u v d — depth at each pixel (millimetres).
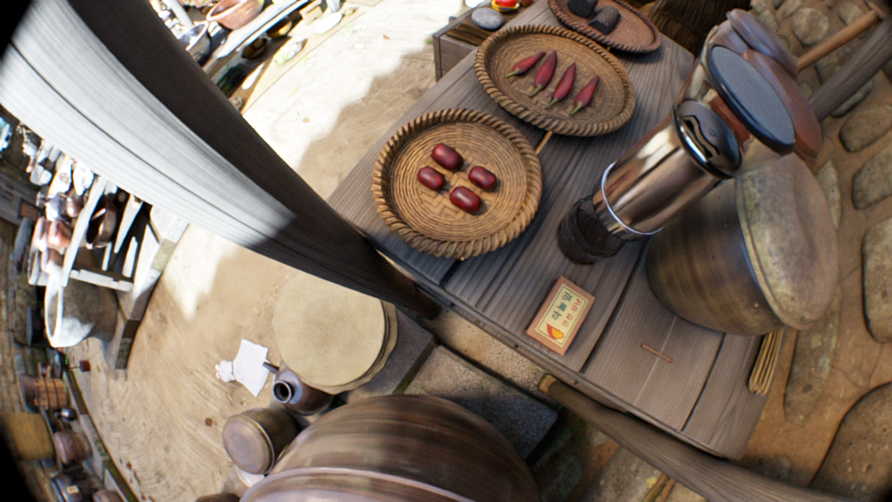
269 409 732
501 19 930
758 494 123
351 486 230
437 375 877
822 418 138
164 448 801
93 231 728
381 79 1350
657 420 246
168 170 67
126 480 644
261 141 119
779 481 115
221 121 83
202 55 992
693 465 246
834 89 179
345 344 672
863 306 138
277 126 1281
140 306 956
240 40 1113
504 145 298
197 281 1060
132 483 652
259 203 120
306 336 673
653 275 253
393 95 1316
